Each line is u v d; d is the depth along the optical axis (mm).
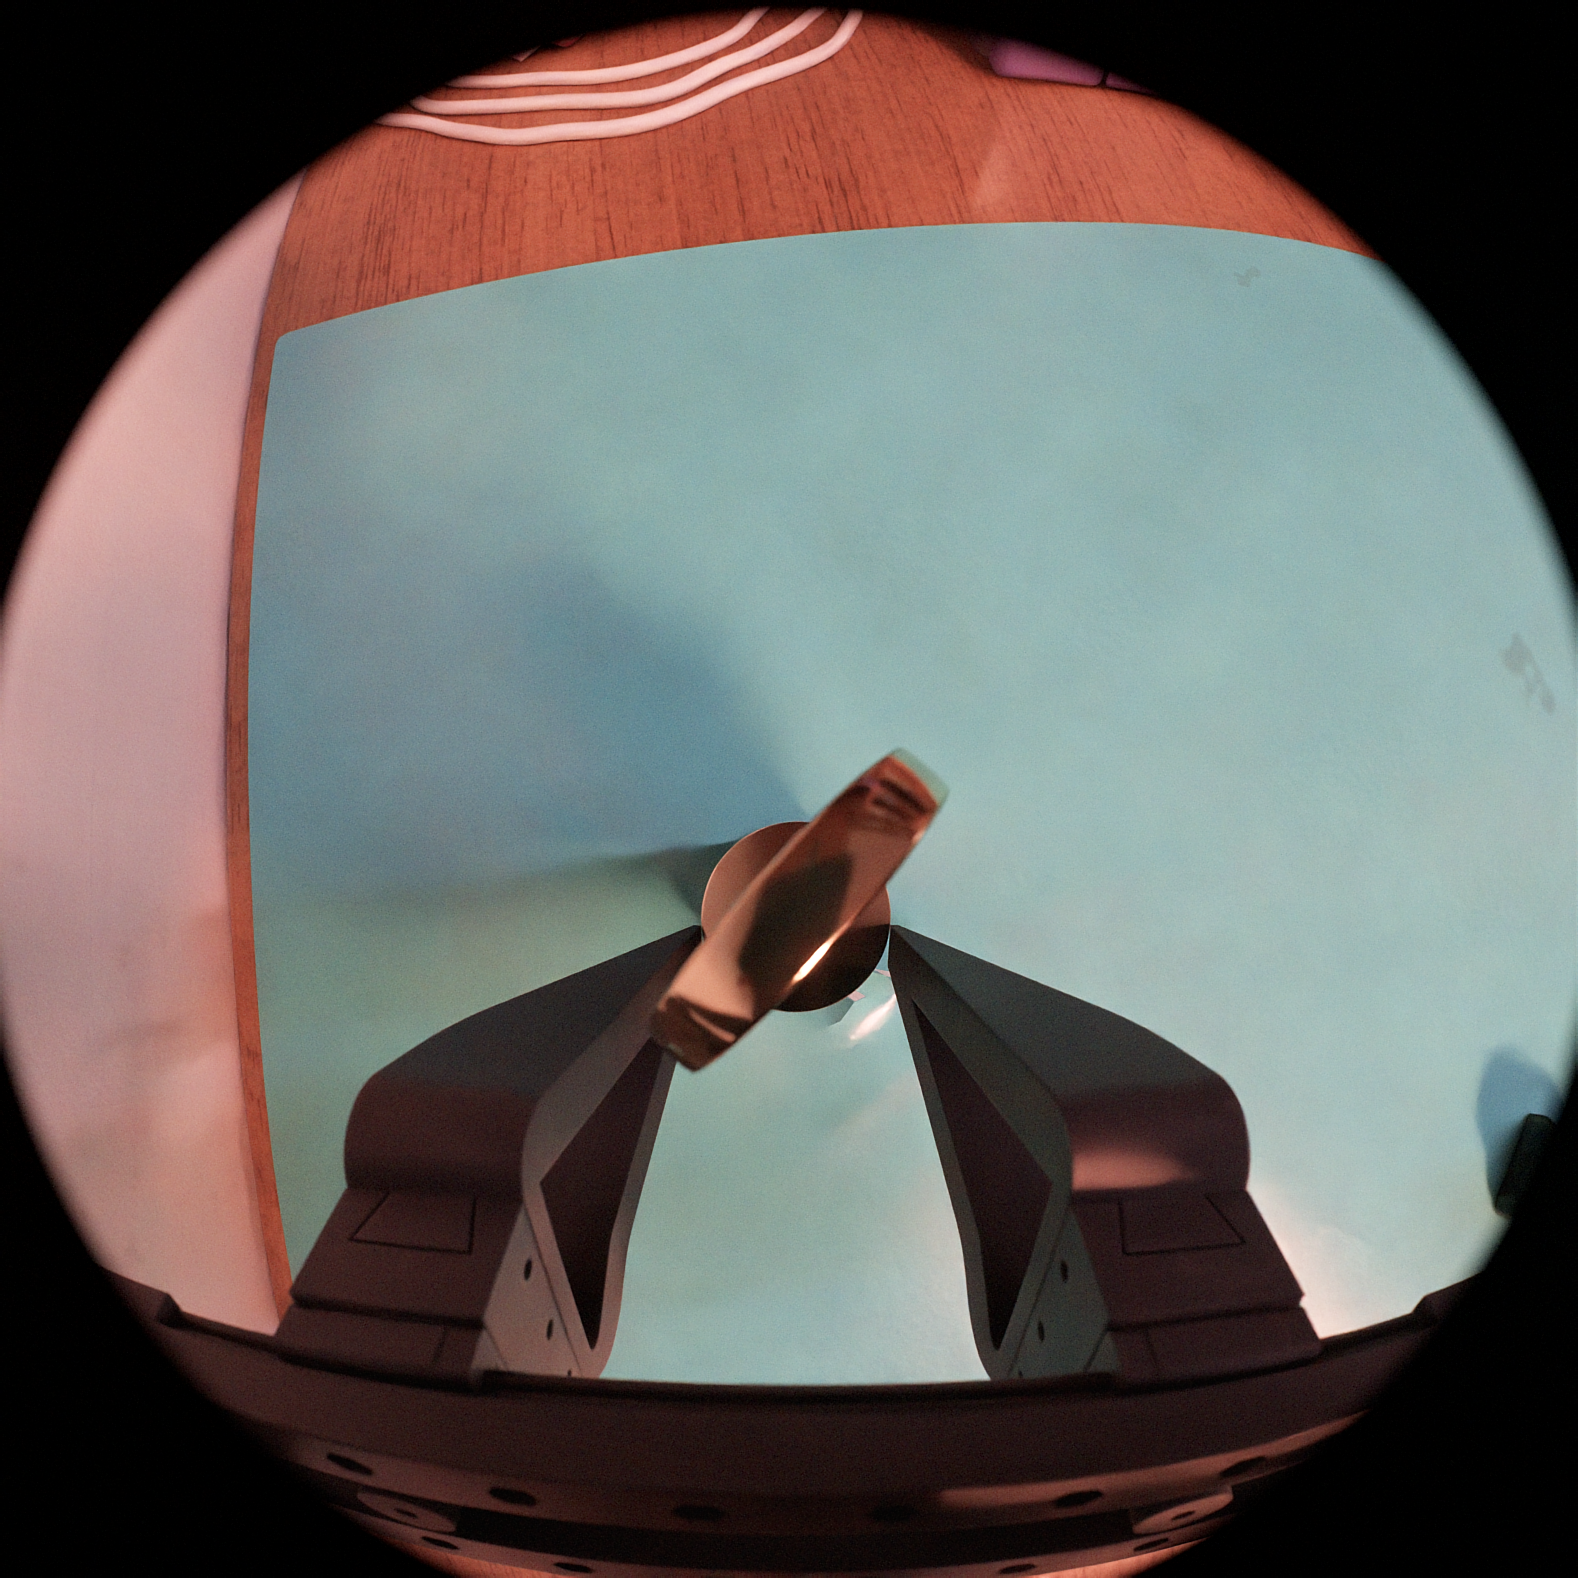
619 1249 98
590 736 185
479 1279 60
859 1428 50
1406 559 192
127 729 154
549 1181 100
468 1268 60
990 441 196
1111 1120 68
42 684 128
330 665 188
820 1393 55
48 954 124
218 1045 172
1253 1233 62
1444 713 186
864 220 209
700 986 54
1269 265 207
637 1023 103
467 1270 60
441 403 199
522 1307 66
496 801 183
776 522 193
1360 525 194
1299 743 185
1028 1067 77
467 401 199
